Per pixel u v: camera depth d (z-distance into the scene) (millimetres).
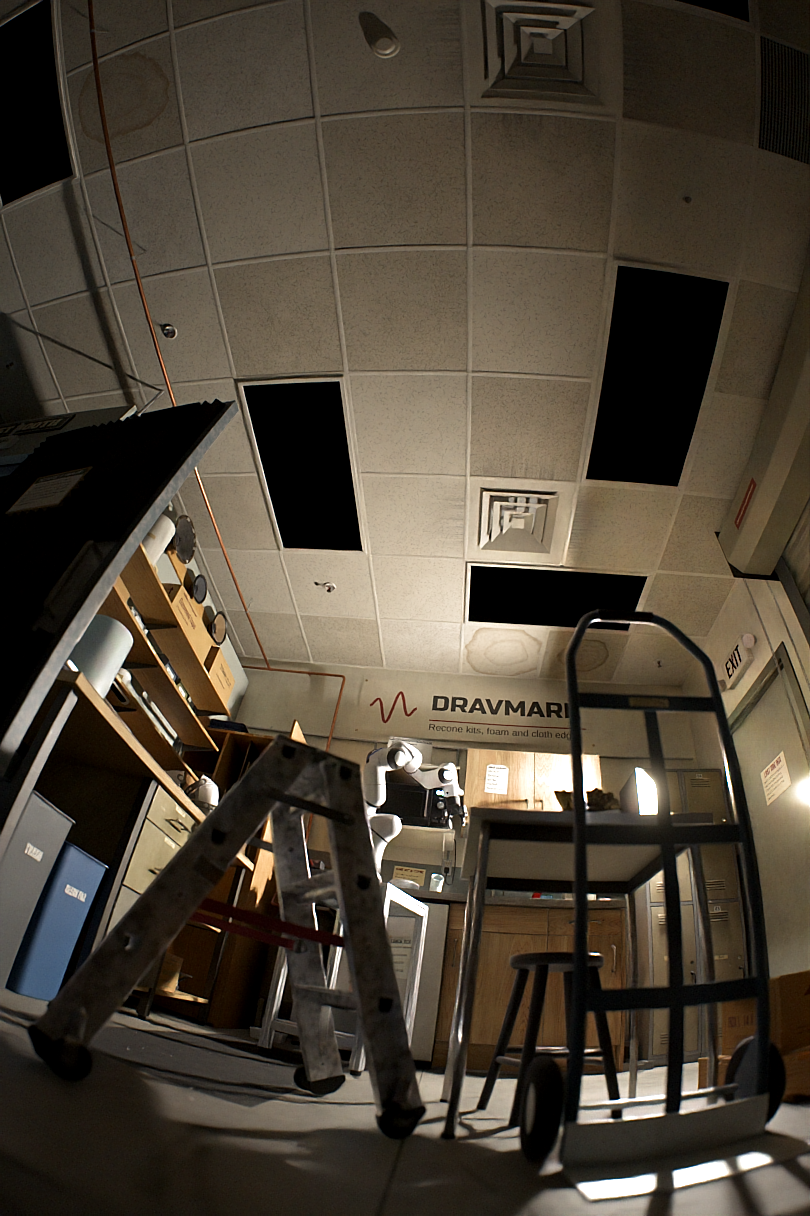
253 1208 288
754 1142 418
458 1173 493
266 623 4054
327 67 1445
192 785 2255
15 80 1281
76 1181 216
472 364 2393
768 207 1556
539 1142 536
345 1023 1643
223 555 3570
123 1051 869
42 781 1763
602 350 2220
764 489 2260
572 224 1838
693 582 3167
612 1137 513
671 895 794
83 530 1427
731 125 1341
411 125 1621
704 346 2101
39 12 990
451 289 2137
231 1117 625
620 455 2613
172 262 2132
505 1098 1212
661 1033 2006
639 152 1548
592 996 693
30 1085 410
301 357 2468
